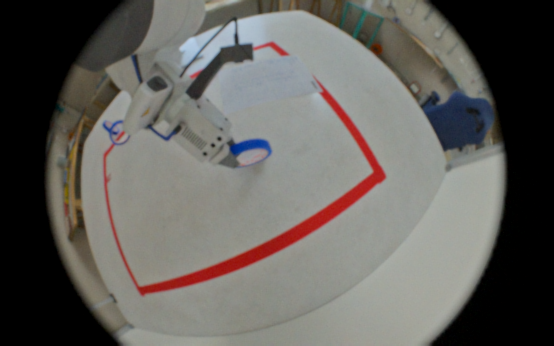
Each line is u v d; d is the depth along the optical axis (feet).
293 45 1.342
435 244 0.543
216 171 1.038
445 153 3.837
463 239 0.303
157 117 0.479
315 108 1.138
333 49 1.347
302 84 1.191
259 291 0.862
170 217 0.967
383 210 0.971
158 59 0.321
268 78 1.207
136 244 0.898
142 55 0.263
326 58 1.294
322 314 0.719
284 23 1.510
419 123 1.150
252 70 1.234
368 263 0.887
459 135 1.697
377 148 1.073
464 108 1.104
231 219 0.972
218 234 0.950
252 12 3.725
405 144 1.086
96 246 0.817
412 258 0.649
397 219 0.950
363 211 0.974
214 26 3.700
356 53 1.357
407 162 1.050
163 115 0.472
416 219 0.939
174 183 1.021
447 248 0.405
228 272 0.891
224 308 0.816
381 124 1.122
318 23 1.546
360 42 5.149
